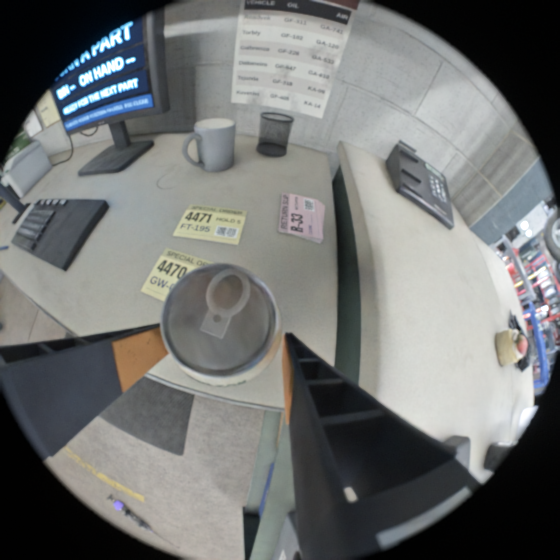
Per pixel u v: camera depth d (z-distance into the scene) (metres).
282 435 0.448
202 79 0.281
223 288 0.085
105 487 0.343
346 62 0.210
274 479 0.364
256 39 0.184
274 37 0.178
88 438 0.500
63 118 0.159
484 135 0.191
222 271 0.087
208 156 0.281
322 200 0.321
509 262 3.325
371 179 0.306
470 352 0.159
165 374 0.155
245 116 0.388
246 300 0.083
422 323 0.168
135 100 0.197
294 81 0.282
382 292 0.178
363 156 0.372
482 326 0.187
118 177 0.286
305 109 0.348
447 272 0.223
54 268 0.169
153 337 0.076
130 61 0.115
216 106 0.360
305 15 0.117
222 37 0.176
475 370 0.146
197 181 0.298
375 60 0.182
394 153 0.336
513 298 0.282
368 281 0.197
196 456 0.667
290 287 0.225
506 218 0.256
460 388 0.132
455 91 0.148
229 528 0.411
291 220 0.274
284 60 0.233
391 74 0.198
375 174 0.326
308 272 0.240
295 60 0.230
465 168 0.313
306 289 0.227
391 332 0.157
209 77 0.278
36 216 0.179
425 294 0.190
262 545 0.189
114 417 0.643
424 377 0.138
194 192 0.282
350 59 0.200
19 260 0.147
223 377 0.064
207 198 0.278
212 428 0.773
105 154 0.316
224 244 0.239
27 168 0.187
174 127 0.417
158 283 0.197
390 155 0.361
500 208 0.248
